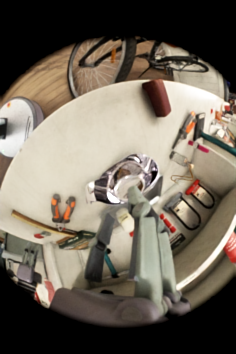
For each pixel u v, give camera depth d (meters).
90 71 0.304
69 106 0.085
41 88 0.206
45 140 0.098
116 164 0.195
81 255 0.427
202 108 0.196
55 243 0.319
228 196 0.220
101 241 0.086
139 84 0.096
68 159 0.143
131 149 0.199
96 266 0.052
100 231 0.090
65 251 0.355
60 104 0.433
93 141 0.147
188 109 0.179
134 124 0.159
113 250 0.410
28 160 0.095
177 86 0.109
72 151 0.138
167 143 0.244
